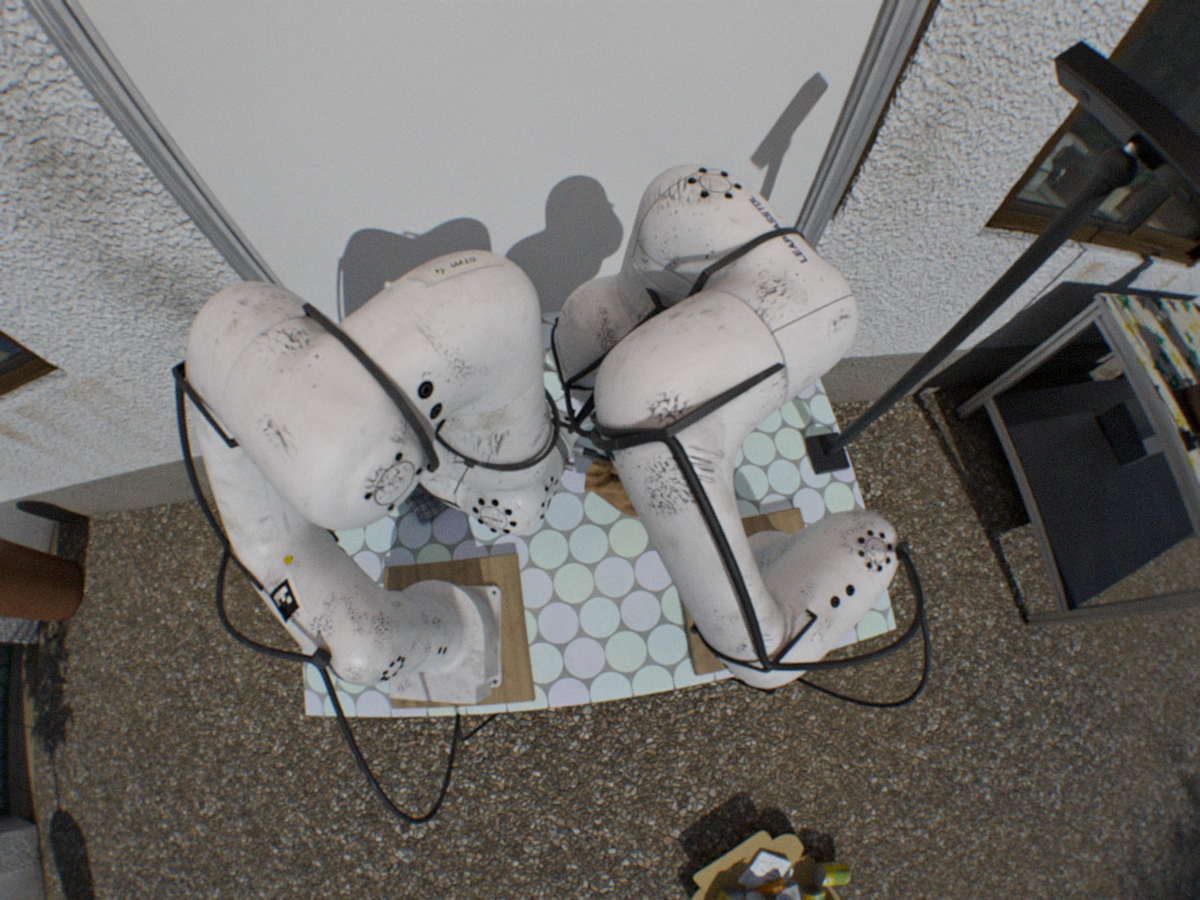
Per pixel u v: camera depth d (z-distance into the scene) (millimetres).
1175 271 861
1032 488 1219
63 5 136
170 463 1183
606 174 492
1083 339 1331
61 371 690
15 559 1001
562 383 409
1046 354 1088
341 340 160
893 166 623
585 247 605
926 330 1175
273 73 287
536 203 519
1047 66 388
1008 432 1311
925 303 1039
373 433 157
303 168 394
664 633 538
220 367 160
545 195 510
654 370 195
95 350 658
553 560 576
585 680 517
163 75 242
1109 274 904
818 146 462
